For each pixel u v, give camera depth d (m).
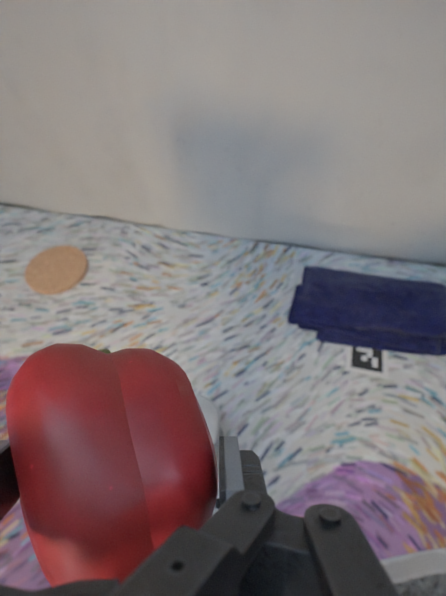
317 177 0.536
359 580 0.072
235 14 0.399
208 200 0.614
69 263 0.625
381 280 0.557
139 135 0.546
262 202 0.592
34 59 0.493
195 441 0.128
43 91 0.526
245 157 0.532
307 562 0.085
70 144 0.589
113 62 0.471
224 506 0.093
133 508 0.114
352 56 0.408
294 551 0.086
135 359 0.142
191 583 0.065
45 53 0.483
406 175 0.504
